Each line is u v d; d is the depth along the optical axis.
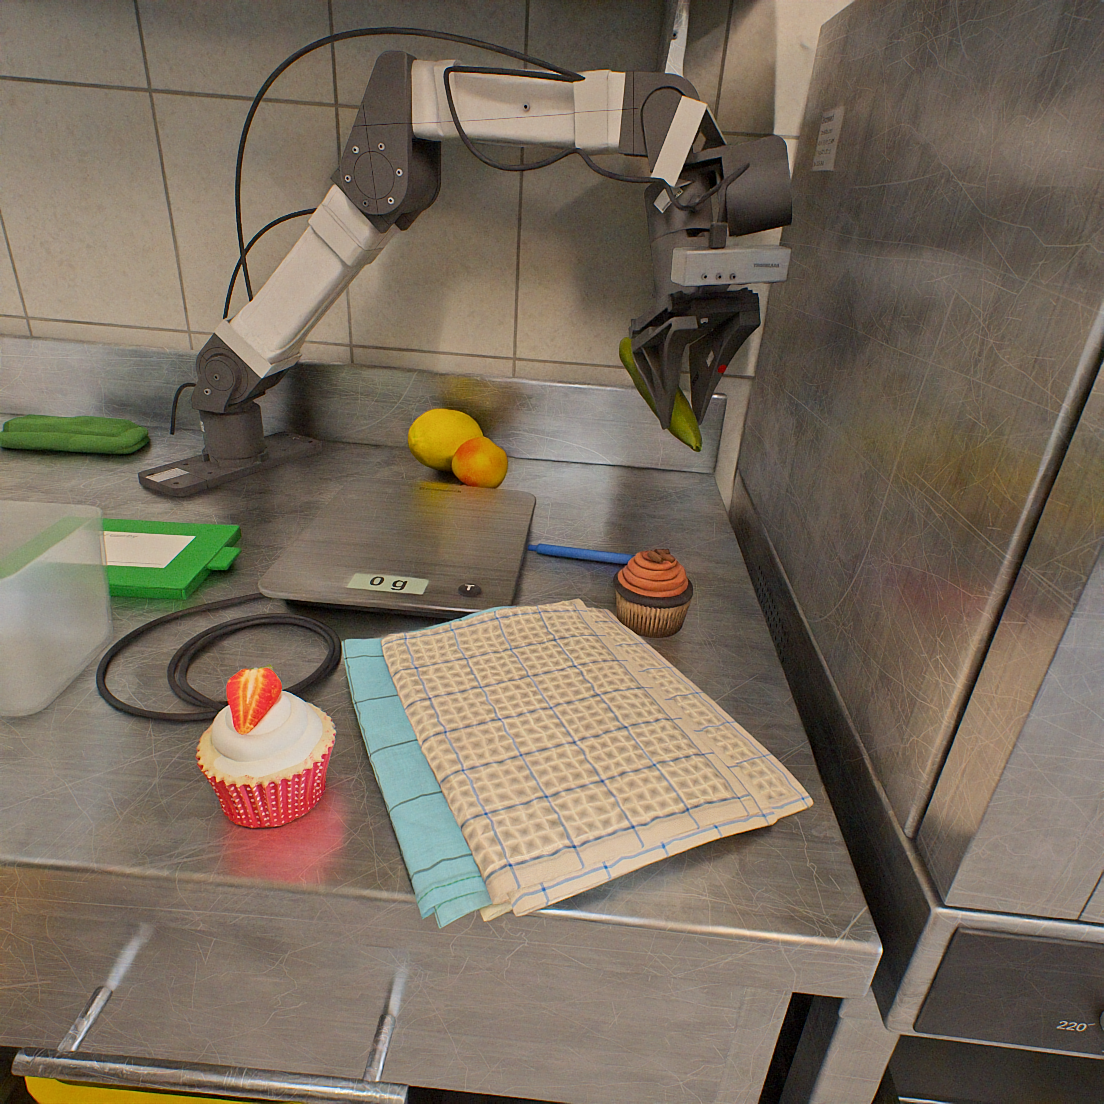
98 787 0.414
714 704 0.503
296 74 0.788
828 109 0.650
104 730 0.454
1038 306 0.313
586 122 0.614
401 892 0.366
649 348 0.681
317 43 0.607
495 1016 0.411
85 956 0.411
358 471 0.864
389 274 0.869
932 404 0.400
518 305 0.875
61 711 0.467
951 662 0.357
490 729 0.444
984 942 0.356
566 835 0.377
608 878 0.366
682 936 0.361
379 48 0.773
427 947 0.377
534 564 0.684
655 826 0.388
